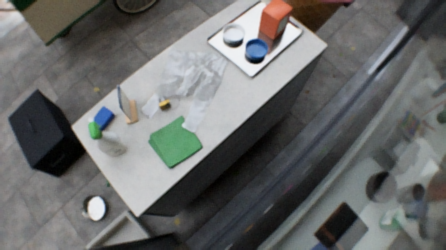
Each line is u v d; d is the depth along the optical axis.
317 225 0.925
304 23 1.600
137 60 2.205
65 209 1.788
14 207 1.764
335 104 2.098
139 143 1.037
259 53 1.165
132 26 2.331
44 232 1.718
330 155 1.384
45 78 2.153
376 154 0.973
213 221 1.798
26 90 2.114
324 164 1.309
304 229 0.921
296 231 0.919
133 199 0.966
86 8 1.892
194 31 1.216
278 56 1.177
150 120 1.069
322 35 2.329
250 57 1.148
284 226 0.881
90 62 2.202
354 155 0.941
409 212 0.934
